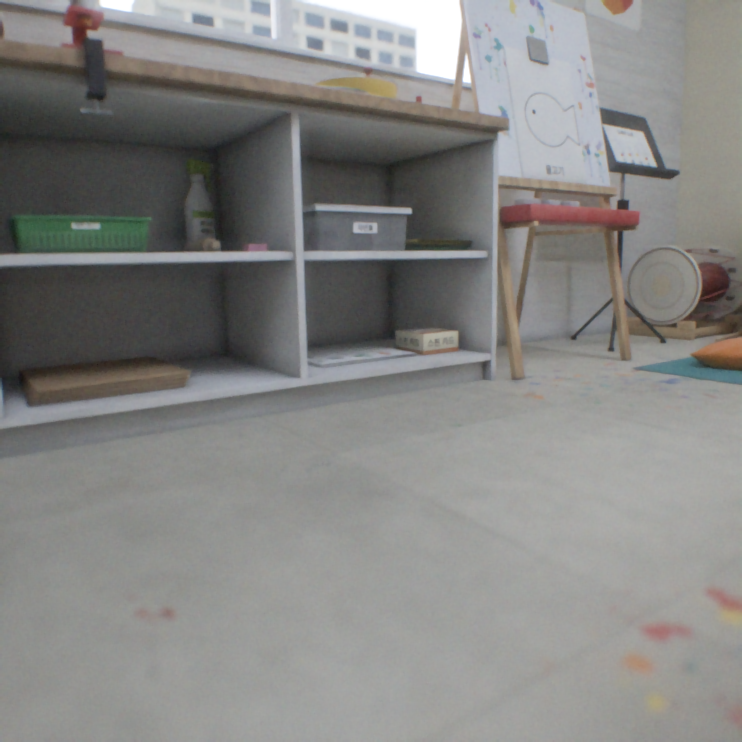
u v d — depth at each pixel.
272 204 1.359
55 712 0.434
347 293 1.927
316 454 1.041
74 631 0.535
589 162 1.900
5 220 1.383
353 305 1.945
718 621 0.529
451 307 1.765
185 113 1.227
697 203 2.850
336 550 0.686
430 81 2.013
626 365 1.862
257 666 0.486
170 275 1.612
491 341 1.641
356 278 1.938
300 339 1.318
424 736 0.408
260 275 1.459
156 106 1.166
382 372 1.451
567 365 1.883
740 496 0.810
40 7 1.359
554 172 1.799
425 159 1.789
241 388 1.255
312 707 0.438
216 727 0.419
